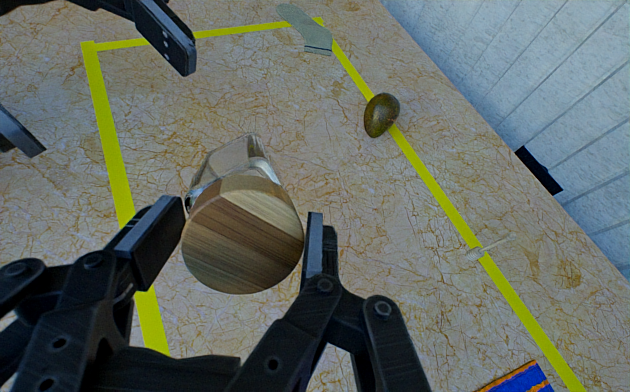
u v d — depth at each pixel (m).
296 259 0.120
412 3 1.020
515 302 0.506
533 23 0.711
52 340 0.065
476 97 0.911
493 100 0.861
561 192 0.769
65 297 0.079
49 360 0.062
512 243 0.565
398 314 0.087
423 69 0.795
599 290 0.545
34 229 0.442
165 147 0.548
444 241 0.544
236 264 0.114
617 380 0.469
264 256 0.116
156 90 0.612
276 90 0.667
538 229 0.592
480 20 0.825
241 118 0.611
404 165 0.618
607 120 0.642
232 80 0.661
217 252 0.110
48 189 0.475
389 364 0.074
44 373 0.059
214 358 0.072
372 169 0.600
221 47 0.709
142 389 0.064
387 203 0.565
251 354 0.067
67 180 0.487
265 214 0.109
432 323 0.467
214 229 0.107
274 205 0.109
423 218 0.561
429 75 0.786
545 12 0.684
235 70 0.678
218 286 0.116
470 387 0.430
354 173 0.587
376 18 0.884
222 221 0.106
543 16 0.691
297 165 0.575
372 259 0.504
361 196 0.563
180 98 0.611
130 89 0.602
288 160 0.577
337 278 0.102
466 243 0.549
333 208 0.541
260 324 0.427
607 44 0.604
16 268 0.083
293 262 0.120
